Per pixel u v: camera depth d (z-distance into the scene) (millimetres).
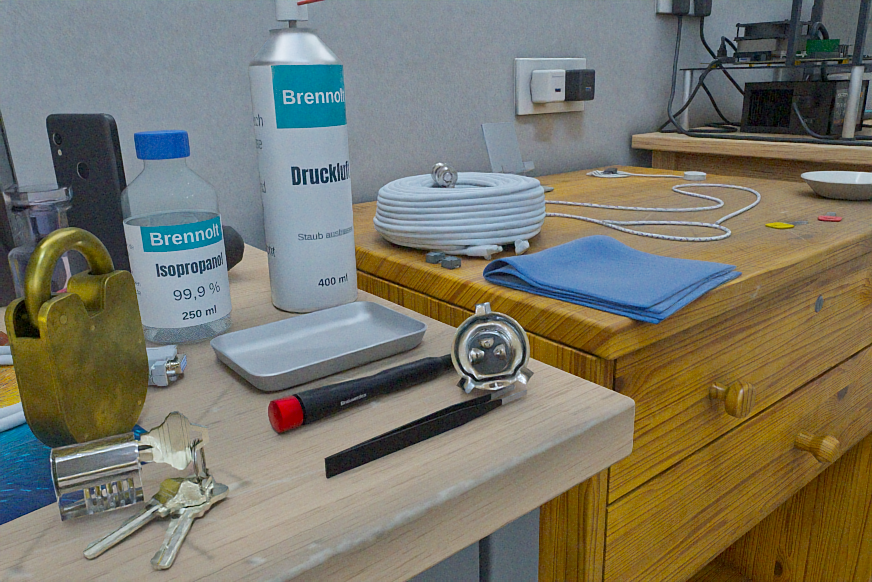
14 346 286
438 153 986
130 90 714
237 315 510
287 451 320
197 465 283
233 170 802
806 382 693
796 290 630
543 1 1050
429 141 972
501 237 621
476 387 372
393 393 377
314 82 463
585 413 349
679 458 558
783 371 651
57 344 286
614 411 354
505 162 962
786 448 697
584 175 1107
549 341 488
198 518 272
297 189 480
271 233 499
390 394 376
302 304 505
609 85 1189
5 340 469
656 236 672
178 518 269
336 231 499
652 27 1229
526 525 393
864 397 816
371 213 834
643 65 1236
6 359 423
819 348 695
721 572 1184
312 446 324
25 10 643
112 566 246
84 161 493
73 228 305
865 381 806
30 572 244
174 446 286
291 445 325
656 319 447
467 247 621
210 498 277
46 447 328
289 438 332
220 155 788
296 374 380
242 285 585
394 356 427
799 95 1108
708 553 634
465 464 306
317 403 341
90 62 686
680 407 541
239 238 594
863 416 829
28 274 283
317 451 320
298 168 476
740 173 1139
